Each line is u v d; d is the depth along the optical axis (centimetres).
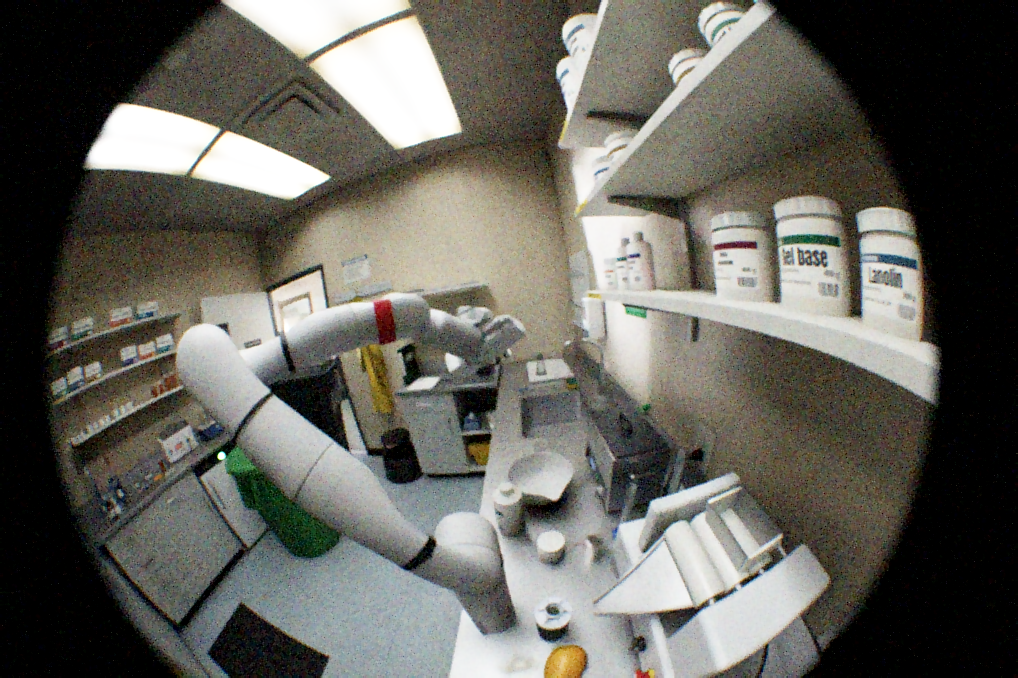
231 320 168.7
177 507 59.8
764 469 28.4
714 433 47.2
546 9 37.6
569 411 148.6
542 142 169.8
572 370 181.1
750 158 17.9
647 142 23.6
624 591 25.8
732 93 7.9
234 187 104.2
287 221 202.4
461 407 212.3
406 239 202.0
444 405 191.4
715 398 47.6
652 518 31.9
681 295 32.6
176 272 102.4
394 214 196.6
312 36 28.0
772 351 28.3
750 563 14.4
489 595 28.1
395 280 212.0
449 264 205.1
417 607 96.0
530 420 152.2
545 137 165.0
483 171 181.8
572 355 215.9
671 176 33.5
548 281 202.1
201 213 102.1
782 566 10.0
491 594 28.3
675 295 33.3
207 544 71.0
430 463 207.3
